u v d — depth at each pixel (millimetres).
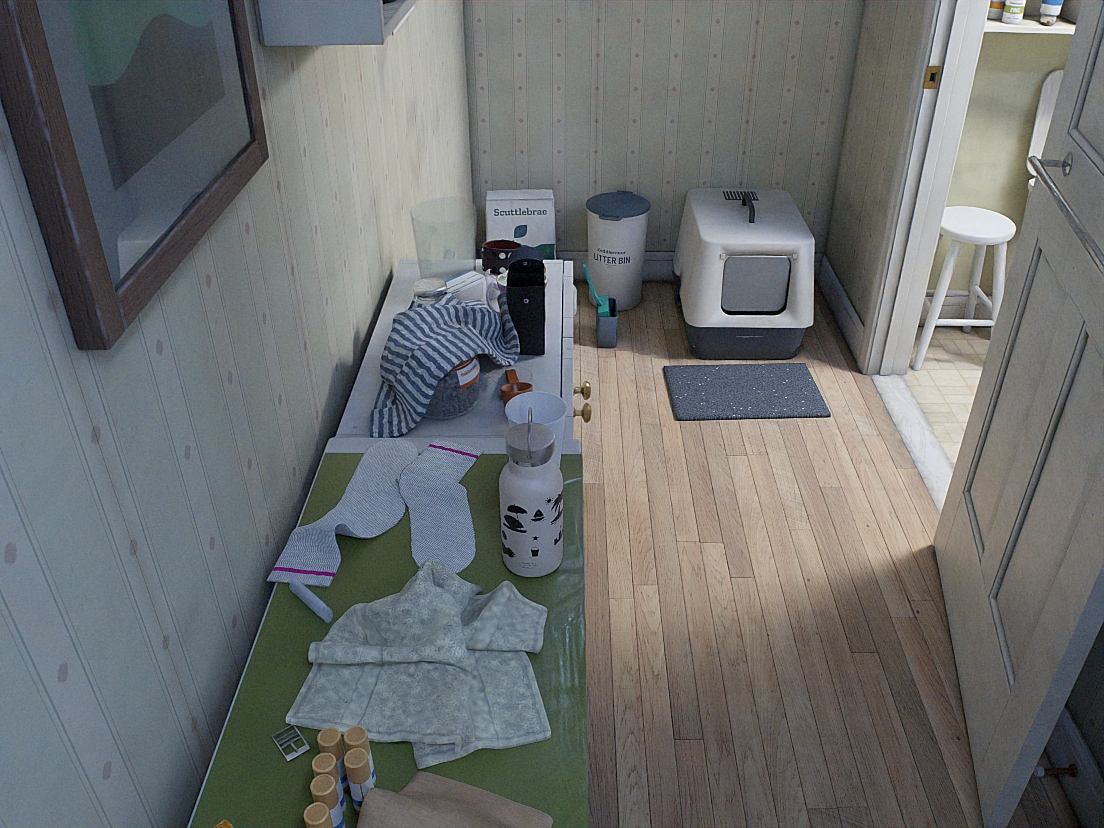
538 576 1061
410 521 1144
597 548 2296
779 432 2711
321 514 1158
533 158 3292
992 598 1785
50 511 621
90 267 624
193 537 866
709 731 1845
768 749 1809
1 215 562
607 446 2653
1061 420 1540
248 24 999
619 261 3220
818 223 3415
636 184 3341
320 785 762
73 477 651
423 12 2198
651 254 3483
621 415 2784
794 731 1844
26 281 590
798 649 2024
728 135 3239
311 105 1252
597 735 1838
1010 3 2537
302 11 1016
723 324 2951
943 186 2631
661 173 3318
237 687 934
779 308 2946
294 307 1186
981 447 1993
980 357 3074
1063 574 1429
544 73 3129
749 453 2625
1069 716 1722
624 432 2711
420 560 1084
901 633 2060
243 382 1000
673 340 3163
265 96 1061
